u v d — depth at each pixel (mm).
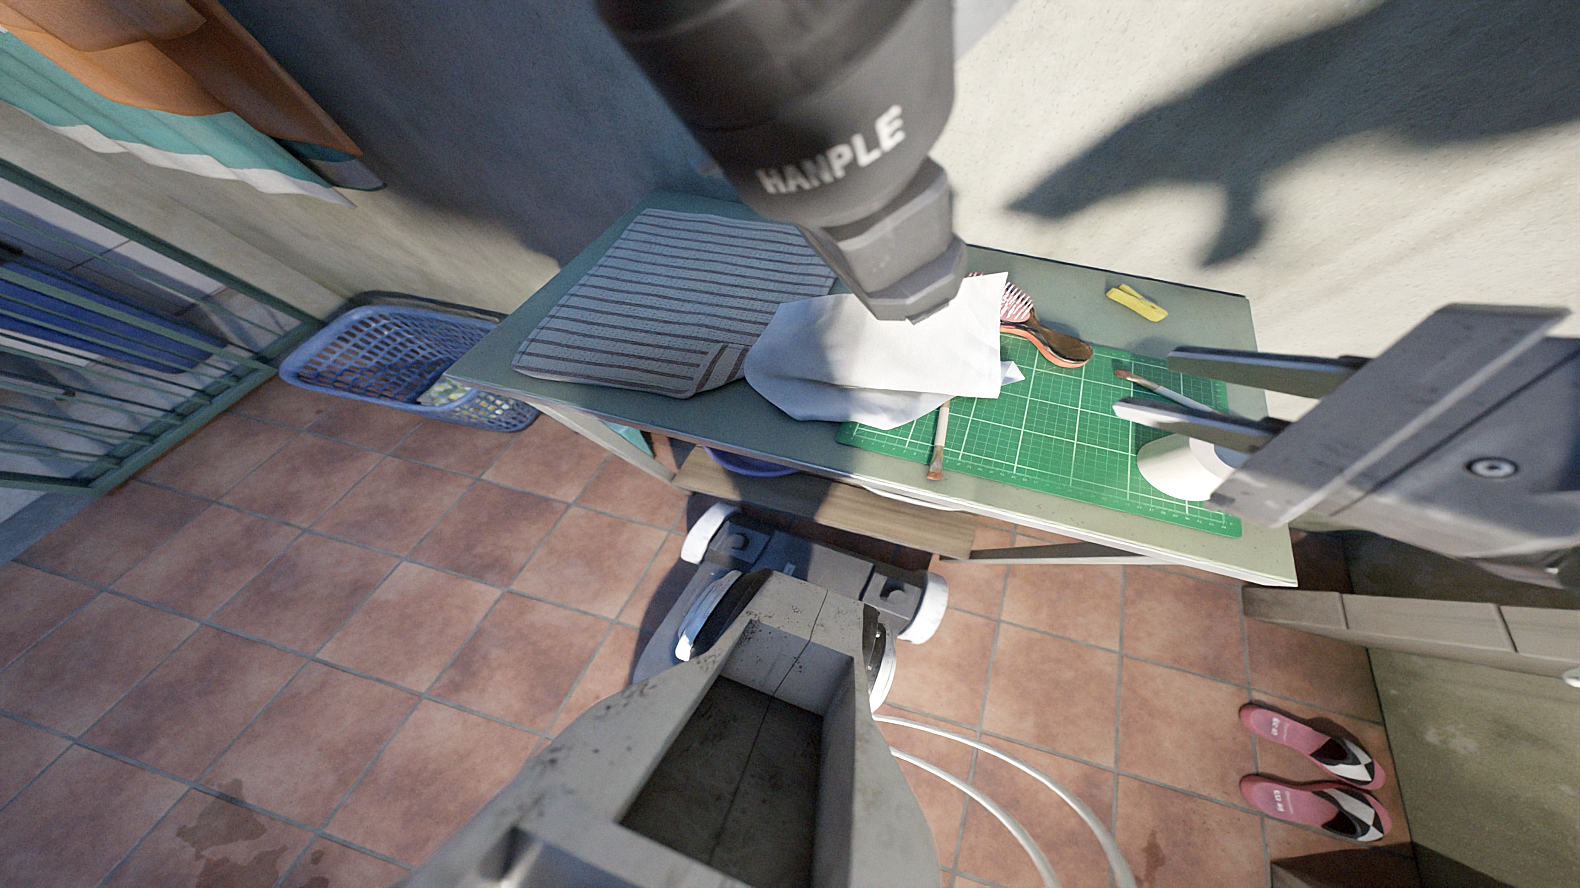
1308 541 1032
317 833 707
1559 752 655
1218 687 864
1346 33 260
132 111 507
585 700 814
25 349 1067
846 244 151
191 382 1151
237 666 822
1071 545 503
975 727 815
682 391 348
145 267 1182
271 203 817
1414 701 817
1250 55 280
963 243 171
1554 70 253
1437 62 262
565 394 352
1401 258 377
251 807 720
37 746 750
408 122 527
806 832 166
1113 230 422
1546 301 380
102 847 688
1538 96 264
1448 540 118
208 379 1158
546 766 128
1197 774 789
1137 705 842
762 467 867
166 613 864
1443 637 645
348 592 897
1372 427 125
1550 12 234
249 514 974
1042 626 912
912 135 114
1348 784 789
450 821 719
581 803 121
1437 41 254
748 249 450
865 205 143
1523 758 682
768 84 91
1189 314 430
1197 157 343
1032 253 473
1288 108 300
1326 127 305
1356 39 261
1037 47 304
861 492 850
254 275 1073
